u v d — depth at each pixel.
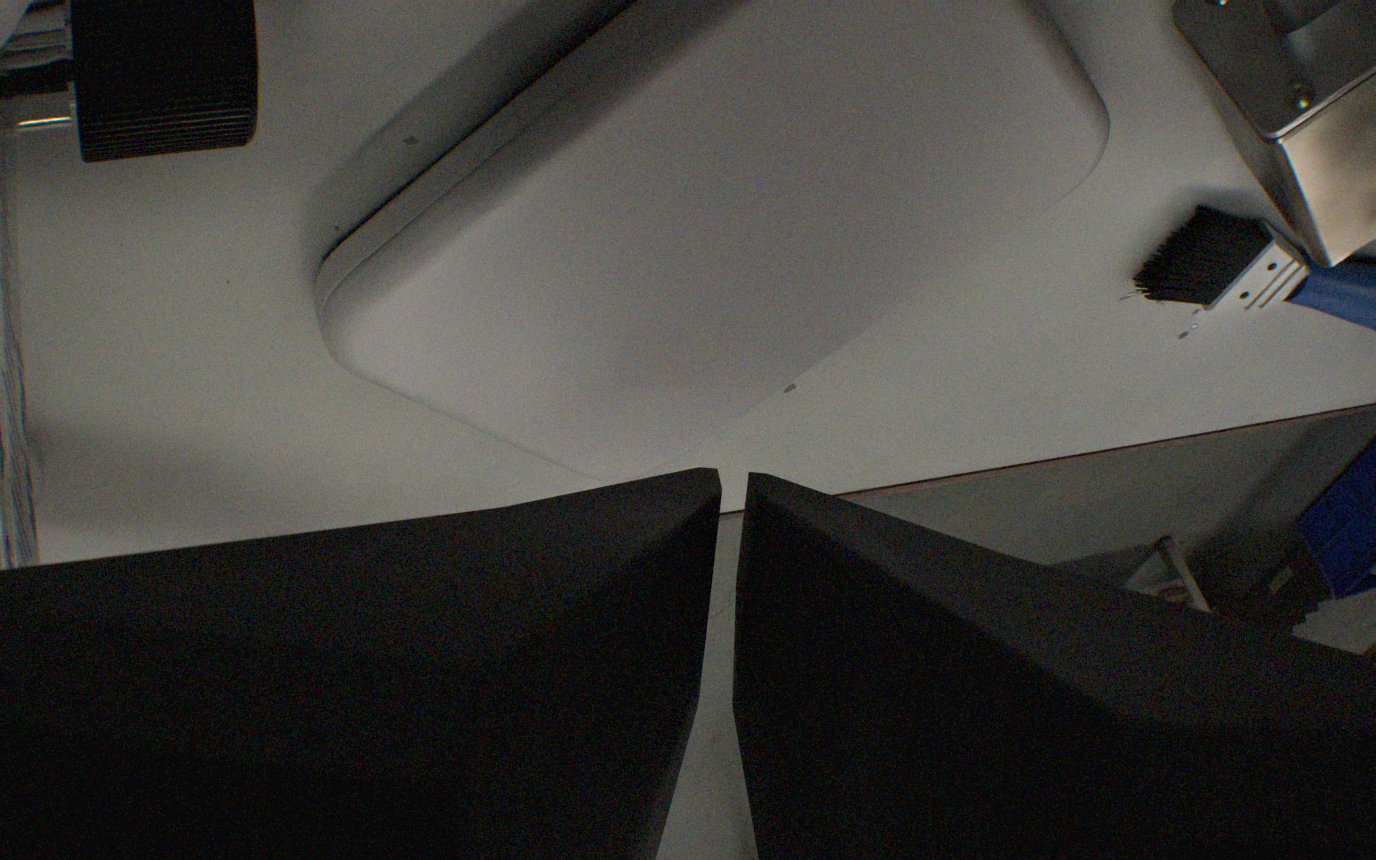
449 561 0.059
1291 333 0.313
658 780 0.089
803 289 0.213
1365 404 0.369
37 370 0.187
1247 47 0.193
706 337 0.215
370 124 0.172
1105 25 0.202
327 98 0.166
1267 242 0.260
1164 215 0.252
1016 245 0.244
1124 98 0.219
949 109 0.189
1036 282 0.257
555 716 0.053
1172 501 2.752
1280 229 0.271
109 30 0.124
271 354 0.202
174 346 0.193
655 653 0.078
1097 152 0.208
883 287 0.220
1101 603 0.064
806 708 0.084
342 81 0.165
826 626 0.080
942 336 0.262
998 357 0.275
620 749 0.071
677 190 0.185
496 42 0.168
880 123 0.187
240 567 0.053
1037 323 0.269
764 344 0.222
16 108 0.127
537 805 0.052
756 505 0.101
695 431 0.237
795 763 0.086
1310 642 0.058
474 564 0.059
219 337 0.195
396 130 0.175
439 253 0.179
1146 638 0.056
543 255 0.187
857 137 0.188
